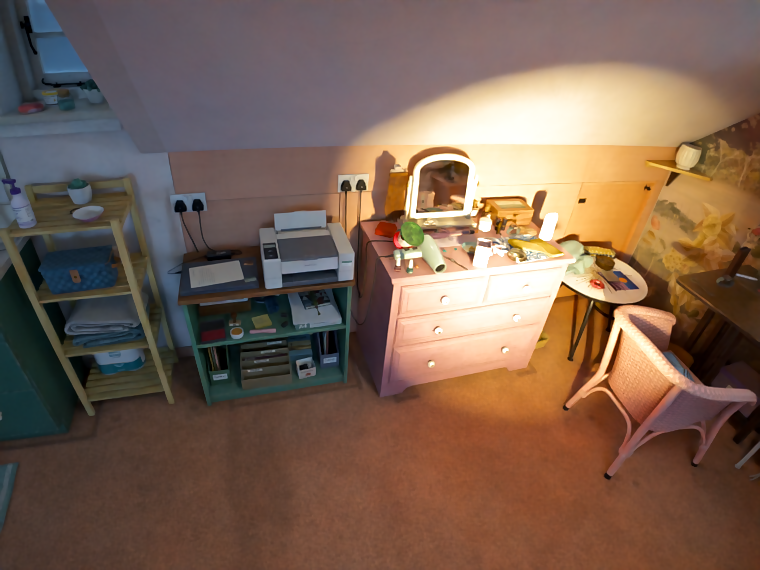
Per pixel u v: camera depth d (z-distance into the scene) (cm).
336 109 155.4
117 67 110.2
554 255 197.3
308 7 100.3
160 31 99.7
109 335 177.5
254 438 193.7
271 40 110.7
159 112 137.7
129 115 136.0
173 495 167.3
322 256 174.9
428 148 203.5
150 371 206.3
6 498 154.6
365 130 177.2
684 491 183.9
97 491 164.3
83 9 87.2
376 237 201.9
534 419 215.1
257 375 211.1
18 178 155.9
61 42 158.9
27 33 148.4
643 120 201.7
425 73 138.4
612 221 276.6
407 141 195.3
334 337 229.0
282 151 183.7
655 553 160.1
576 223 267.4
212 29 102.5
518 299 207.7
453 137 197.4
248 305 203.8
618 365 191.8
